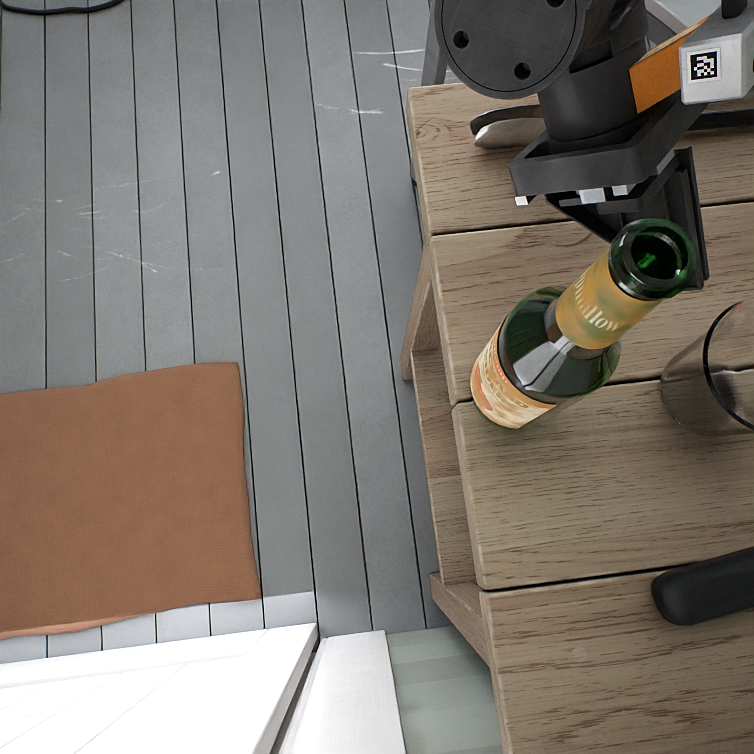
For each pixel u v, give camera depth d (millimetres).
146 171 1306
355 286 1256
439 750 551
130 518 1141
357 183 1308
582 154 308
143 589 1109
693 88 264
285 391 1205
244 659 851
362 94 1356
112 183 1299
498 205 470
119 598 1105
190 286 1257
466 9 247
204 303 1243
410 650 946
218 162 1314
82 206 1286
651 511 421
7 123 1326
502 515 419
